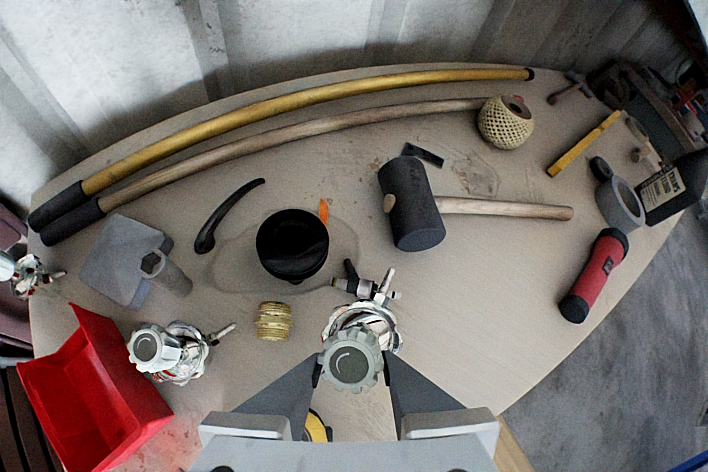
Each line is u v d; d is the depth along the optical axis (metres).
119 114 0.347
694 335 1.213
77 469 0.171
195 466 0.060
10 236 0.343
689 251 1.472
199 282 0.293
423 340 0.291
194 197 0.321
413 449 0.063
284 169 0.339
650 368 1.106
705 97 0.428
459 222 0.335
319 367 0.153
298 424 0.105
